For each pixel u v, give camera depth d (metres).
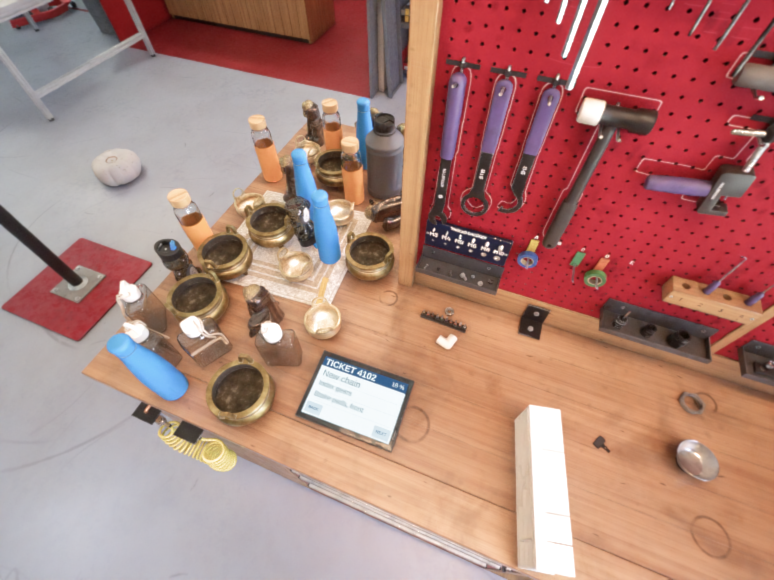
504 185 0.788
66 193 2.691
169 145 3.010
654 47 0.528
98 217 2.555
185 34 4.148
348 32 4.177
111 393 1.866
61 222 2.529
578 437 0.911
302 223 1.141
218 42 4.038
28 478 1.651
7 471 1.667
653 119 0.561
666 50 0.526
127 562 1.483
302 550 1.505
